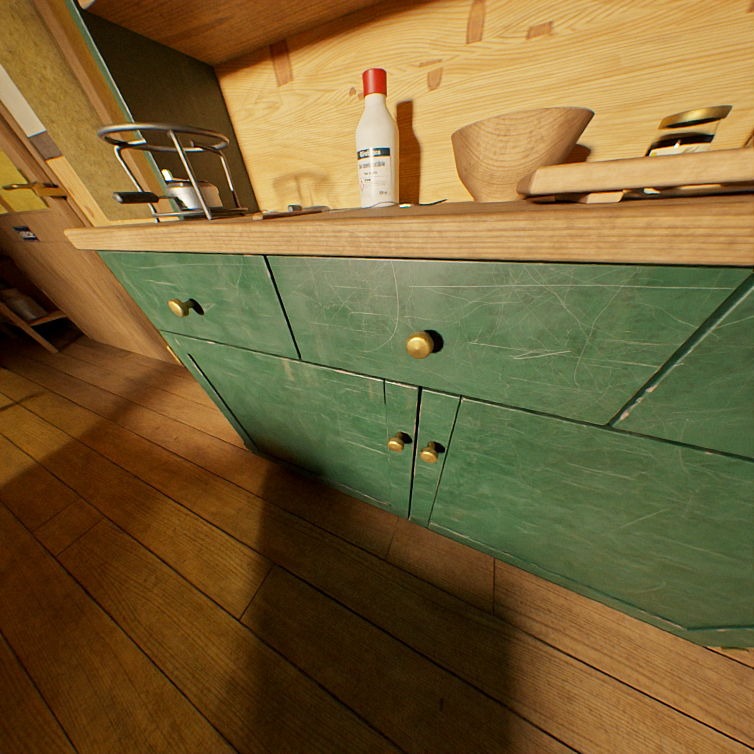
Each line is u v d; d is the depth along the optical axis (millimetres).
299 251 257
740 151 143
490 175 342
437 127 463
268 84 523
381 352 326
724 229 137
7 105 872
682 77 336
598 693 510
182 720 511
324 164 578
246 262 319
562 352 232
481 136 314
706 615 430
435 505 590
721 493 267
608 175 166
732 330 175
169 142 499
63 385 1581
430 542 750
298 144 573
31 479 1012
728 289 163
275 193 671
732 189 272
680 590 413
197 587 694
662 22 318
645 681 520
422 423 391
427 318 266
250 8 389
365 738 482
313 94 504
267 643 599
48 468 1053
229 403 707
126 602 673
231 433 1162
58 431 1236
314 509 851
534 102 399
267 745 482
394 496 642
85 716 522
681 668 531
